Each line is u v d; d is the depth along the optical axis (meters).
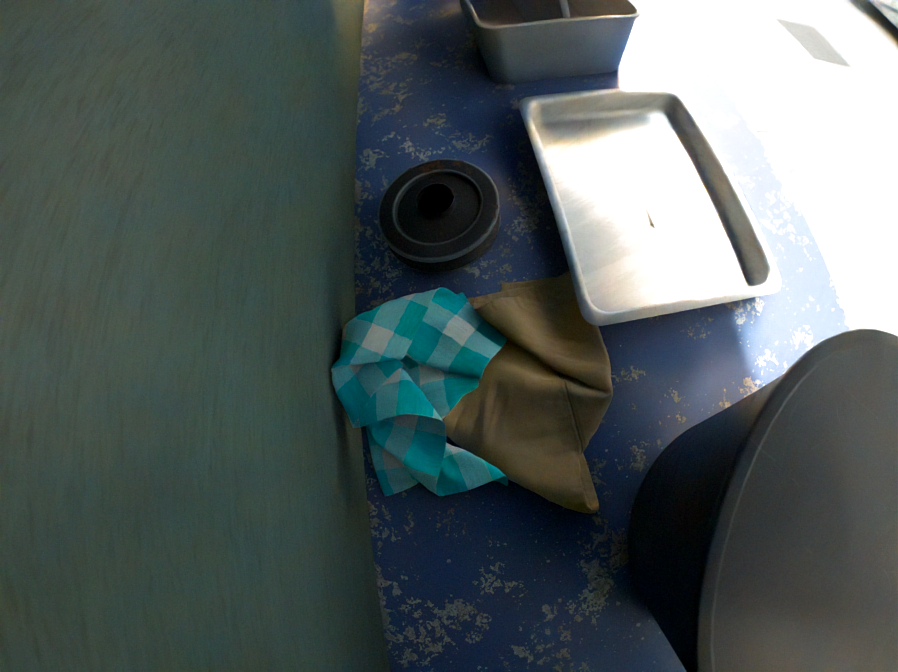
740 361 0.371
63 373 0.120
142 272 0.180
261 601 0.218
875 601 0.106
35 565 0.079
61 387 0.118
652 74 0.530
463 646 0.324
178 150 0.213
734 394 0.361
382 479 0.386
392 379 0.407
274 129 0.358
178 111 0.210
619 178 0.468
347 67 0.659
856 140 0.646
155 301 0.189
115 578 0.117
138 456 0.157
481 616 0.333
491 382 0.394
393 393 0.394
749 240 0.387
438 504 0.378
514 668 0.307
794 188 0.633
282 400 0.319
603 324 0.373
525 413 0.379
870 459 0.137
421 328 0.420
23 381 0.098
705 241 0.421
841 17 0.852
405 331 0.415
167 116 0.199
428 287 0.459
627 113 0.501
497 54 0.497
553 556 0.343
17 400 0.093
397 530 0.375
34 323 0.107
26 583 0.071
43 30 0.088
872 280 0.535
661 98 0.476
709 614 0.134
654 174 0.463
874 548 0.118
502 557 0.351
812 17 0.851
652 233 0.436
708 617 0.134
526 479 0.361
